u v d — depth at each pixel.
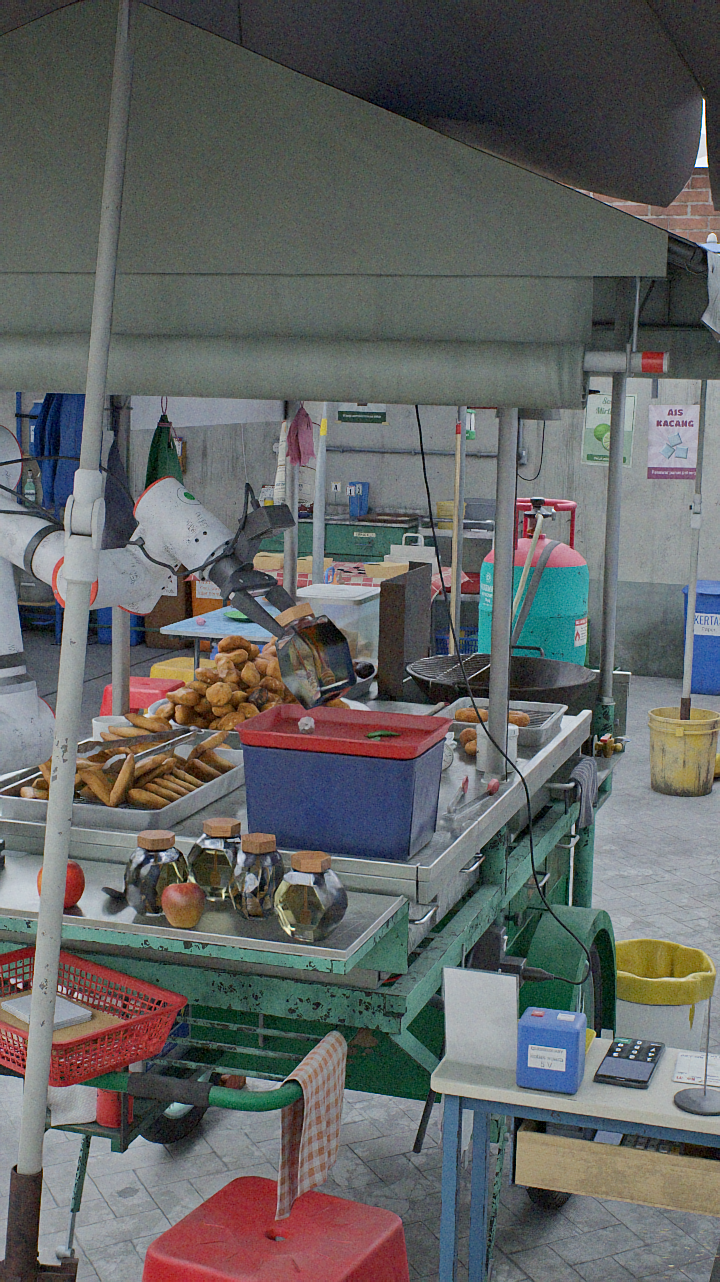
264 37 3.203
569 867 4.168
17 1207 2.352
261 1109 2.441
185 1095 2.462
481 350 2.200
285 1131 2.522
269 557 8.796
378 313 2.281
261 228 2.307
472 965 3.230
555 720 3.626
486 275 2.228
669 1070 2.454
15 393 11.334
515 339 2.234
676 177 3.081
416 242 2.248
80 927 2.468
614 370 2.168
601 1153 2.380
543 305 2.213
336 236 2.277
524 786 3.194
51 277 2.412
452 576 8.364
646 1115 2.317
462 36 2.986
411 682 4.308
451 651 8.417
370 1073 3.424
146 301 2.376
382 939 2.656
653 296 4.903
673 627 10.245
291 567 4.309
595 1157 2.383
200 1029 3.534
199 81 2.307
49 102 2.373
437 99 3.152
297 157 2.280
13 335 2.401
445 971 2.413
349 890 2.668
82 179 2.375
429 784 2.759
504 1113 2.408
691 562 7.393
